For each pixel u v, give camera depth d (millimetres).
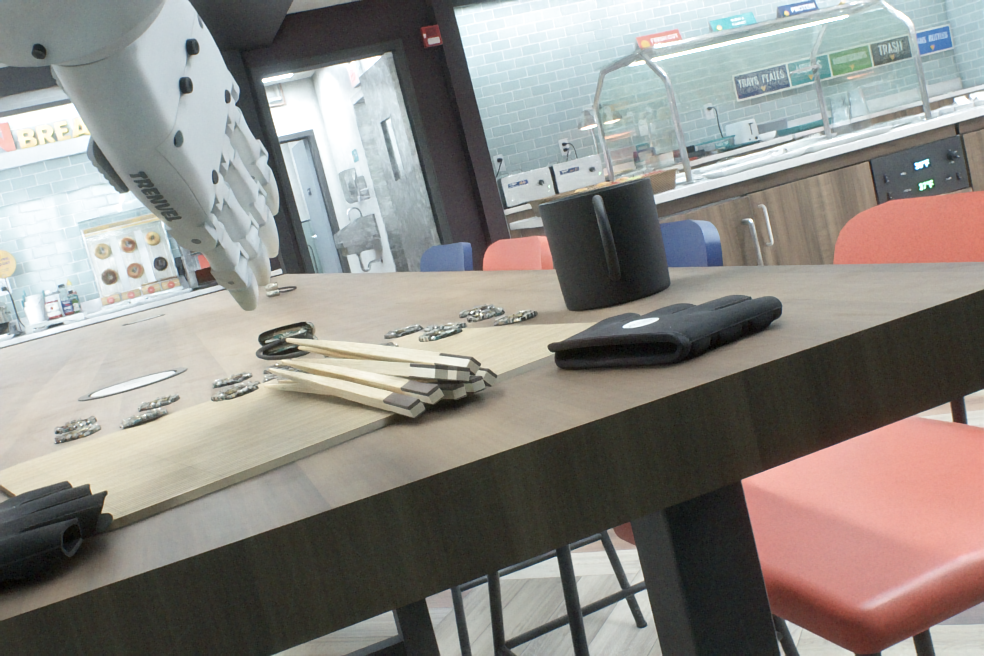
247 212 454
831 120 7897
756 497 1038
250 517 397
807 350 441
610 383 472
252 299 459
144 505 445
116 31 312
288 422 559
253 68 6525
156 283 6634
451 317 900
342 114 10219
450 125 6957
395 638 1946
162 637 362
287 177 6617
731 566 653
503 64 7690
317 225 11936
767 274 682
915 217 1128
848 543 876
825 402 445
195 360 1109
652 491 420
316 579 378
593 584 2567
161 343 1518
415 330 856
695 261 1603
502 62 7687
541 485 405
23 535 380
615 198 706
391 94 6976
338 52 6690
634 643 2203
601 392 458
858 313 487
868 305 499
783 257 3662
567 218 716
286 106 11082
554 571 2715
